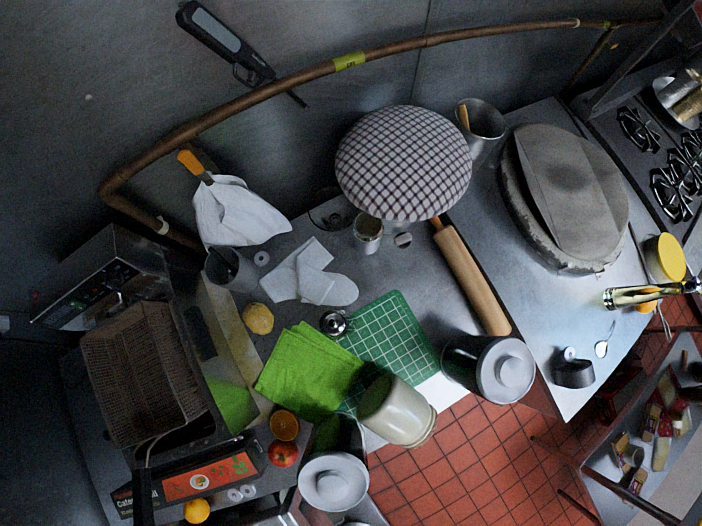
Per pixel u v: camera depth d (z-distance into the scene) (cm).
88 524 34.0
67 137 21.5
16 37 11.1
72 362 44.4
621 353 46.5
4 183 18.9
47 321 30.0
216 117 31.2
